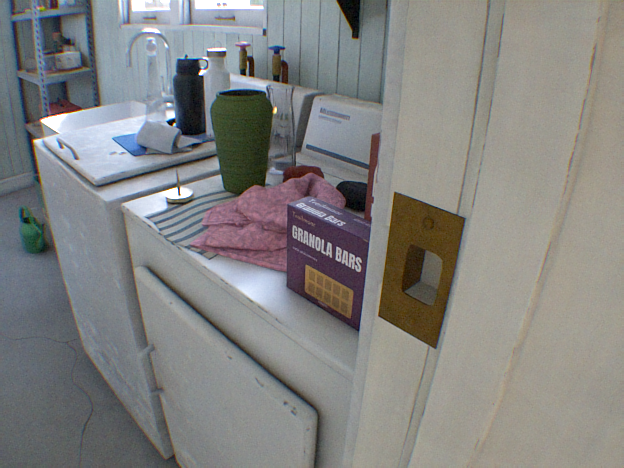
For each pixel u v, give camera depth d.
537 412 0.177
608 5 0.110
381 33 1.187
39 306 2.051
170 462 1.375
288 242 0.643
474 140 0.164
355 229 0.558
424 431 0.215
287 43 1.453
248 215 0.819
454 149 0.171
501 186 0.149
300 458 0.639
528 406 0.180
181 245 0.777
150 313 0.910
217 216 0.869
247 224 0.829
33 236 2.431
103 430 1.461
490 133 0.146
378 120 1.072
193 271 0.769
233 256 0.747
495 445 0.199
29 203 3.102
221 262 0.738
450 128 0.170
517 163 0.143
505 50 0.133
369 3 1.179
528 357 0.174
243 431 0.757
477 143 0.163
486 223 0.158
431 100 0.172
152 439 1.388
